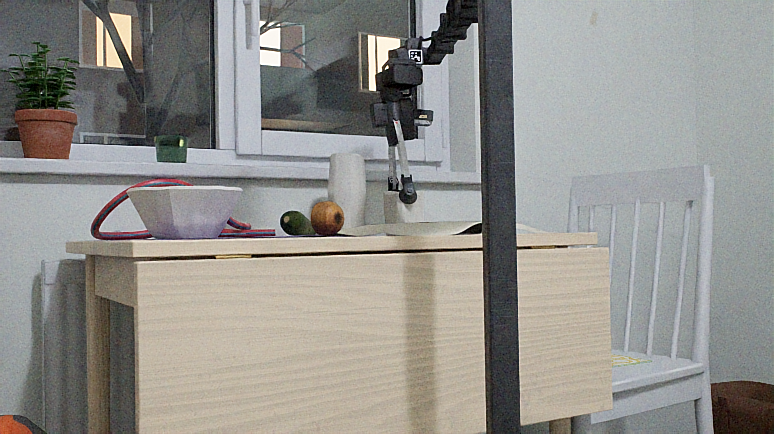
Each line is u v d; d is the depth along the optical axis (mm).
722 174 2464
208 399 985
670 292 2466
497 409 960
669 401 1568
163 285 961
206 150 1846
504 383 961
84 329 1522
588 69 2314
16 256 1527
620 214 2364
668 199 1764
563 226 2247
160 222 1069
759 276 2354
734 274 2428
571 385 1293
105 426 1447
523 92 2185
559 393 1280
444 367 1167
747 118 2387
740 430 1742
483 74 974
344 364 1083
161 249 987
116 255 1058
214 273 994
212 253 1020
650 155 2437
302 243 1085
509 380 962
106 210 1144
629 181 1857
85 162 1568
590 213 1942
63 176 1574
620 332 2350
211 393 988
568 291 1296
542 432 2186
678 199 1740
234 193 1103
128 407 1555
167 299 963
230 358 1001
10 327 1518
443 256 1172
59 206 1569
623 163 2376
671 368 1576
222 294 998
